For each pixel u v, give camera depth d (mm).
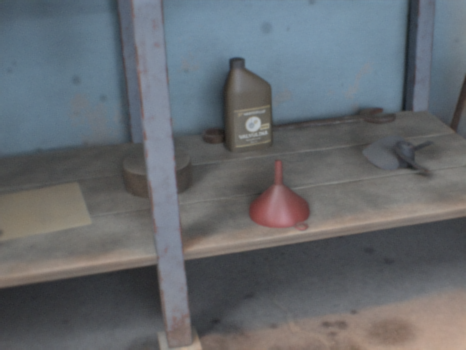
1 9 1655
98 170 1660
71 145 1851
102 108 1834
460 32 2046
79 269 1292
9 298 1575
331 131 1874
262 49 1895
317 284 1634
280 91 1962
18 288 1612
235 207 1494
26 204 1503
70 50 1747
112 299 1578
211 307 1554
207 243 1362
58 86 1775
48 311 1534
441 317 1519
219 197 1535
